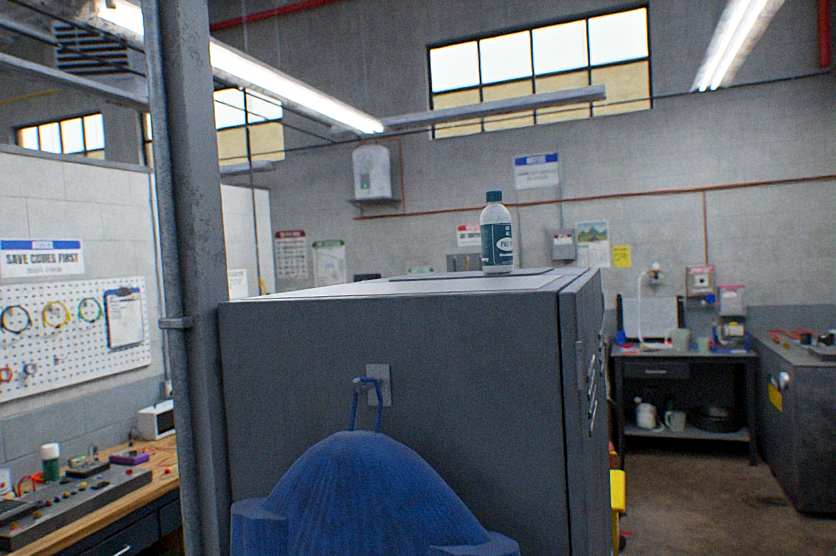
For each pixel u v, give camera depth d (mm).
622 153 5253
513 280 796
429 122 4877
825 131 4698
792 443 3661
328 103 3504
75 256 2903
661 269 5199
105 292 3021
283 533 617
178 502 2565
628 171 5245
